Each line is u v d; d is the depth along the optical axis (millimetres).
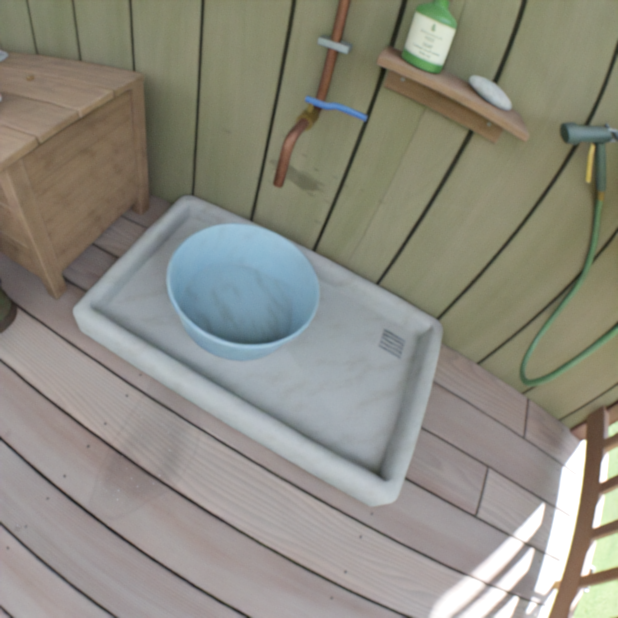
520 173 492
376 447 728
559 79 315
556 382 695
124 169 949
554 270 549
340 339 875
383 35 492
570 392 671
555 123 376
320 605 582
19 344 898
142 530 675
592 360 569
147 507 701
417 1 405
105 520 684
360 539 650
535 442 722
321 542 653
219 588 612
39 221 762
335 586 601
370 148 677
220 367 837
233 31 650
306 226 937
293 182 861
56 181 757
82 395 830
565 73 297
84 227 931
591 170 365
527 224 543
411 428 694
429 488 696
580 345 582
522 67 359
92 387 841
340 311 919
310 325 896
